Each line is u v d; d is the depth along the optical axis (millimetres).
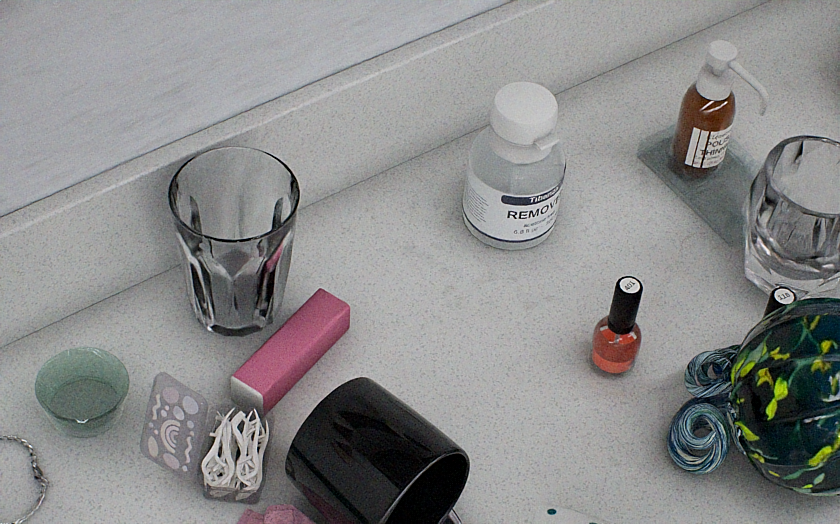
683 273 1194
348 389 1012
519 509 1058
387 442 985
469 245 1195
